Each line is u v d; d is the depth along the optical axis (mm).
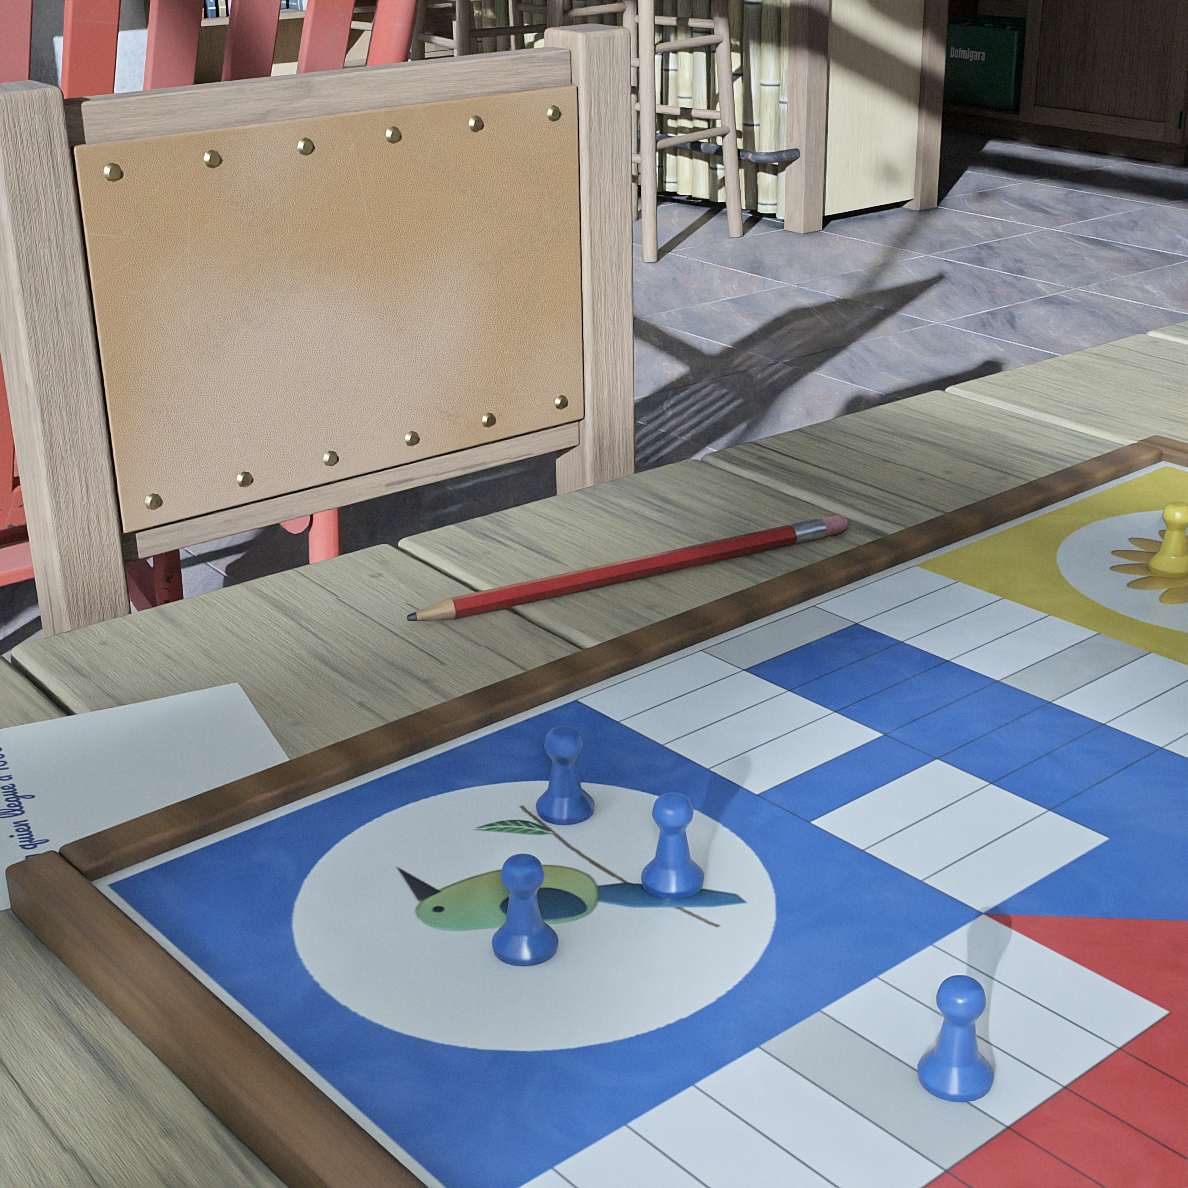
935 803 471
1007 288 4063
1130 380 846
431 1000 397
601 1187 342
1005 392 832
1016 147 5735
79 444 956
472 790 482
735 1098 365
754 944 414
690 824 463
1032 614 580
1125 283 4084
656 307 3965
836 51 4528
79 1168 364
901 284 4115
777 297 4027
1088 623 572
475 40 5224
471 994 398
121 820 490
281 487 1042
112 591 995
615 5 4522
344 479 1075
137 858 450
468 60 1040
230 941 419
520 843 456
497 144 1060
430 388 1084
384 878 442
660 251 4472
